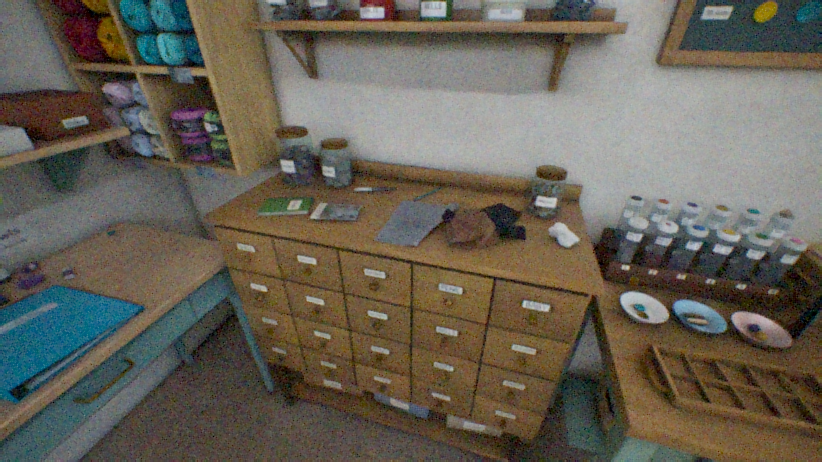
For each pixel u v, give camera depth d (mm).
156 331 879
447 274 742
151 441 1273
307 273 853
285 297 962
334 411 1379
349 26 785
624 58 793
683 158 864
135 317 819
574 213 907
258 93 1036
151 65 945
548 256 733
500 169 1019
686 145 847
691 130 828
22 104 794
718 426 564
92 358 718
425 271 756
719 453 537
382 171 1115
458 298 769
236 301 1149
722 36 717
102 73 1078
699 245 793
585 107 869
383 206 934
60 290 885
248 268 942
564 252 746
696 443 541
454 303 781
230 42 909
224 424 1330
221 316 1772
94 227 1155
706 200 898
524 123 932
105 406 1274
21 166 957
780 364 671
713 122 807
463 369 895
